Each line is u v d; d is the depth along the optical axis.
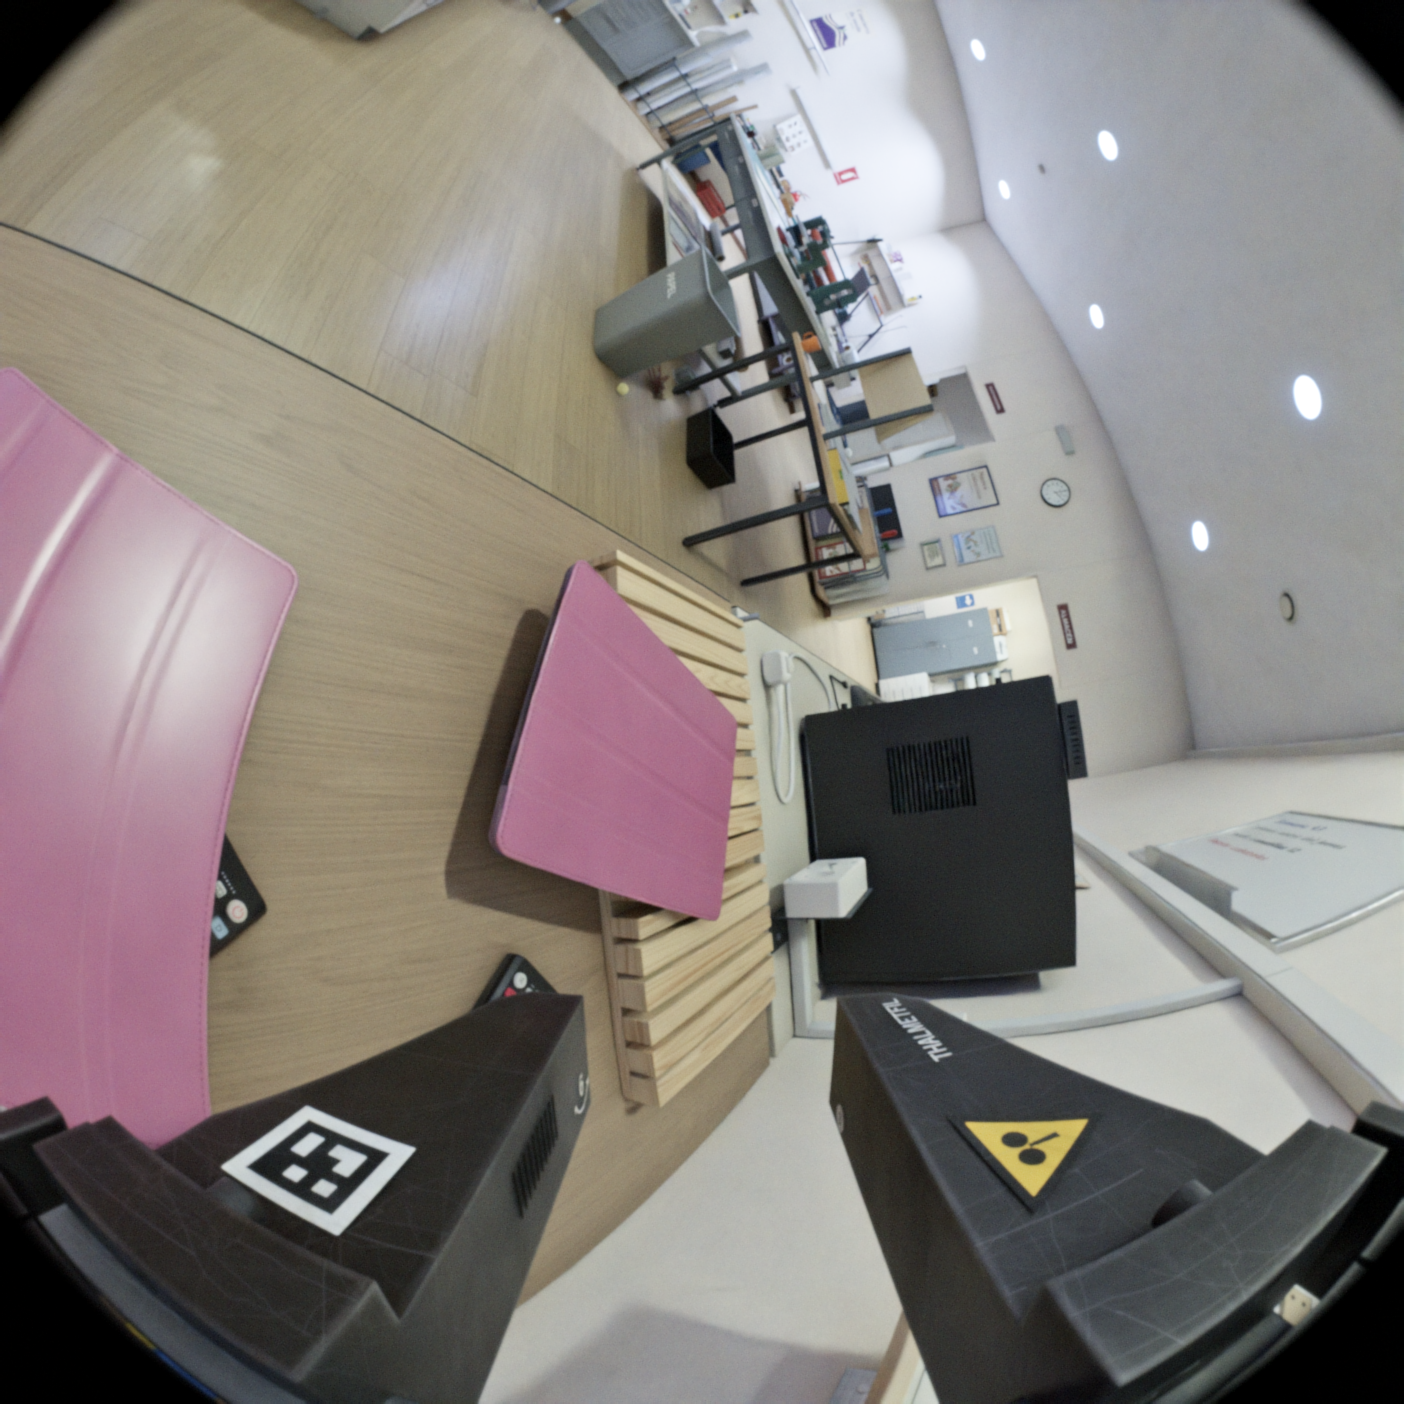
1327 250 0.590
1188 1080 0.270
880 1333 0.134
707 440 2.795
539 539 0.372
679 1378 0.112
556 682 0.294
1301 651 1.703
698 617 0.507
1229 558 2.381
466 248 1.441
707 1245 0.246
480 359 1.496
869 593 4.894
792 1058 0.561
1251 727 2.348
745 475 3.739
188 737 0.131
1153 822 1.480
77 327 0.082
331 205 0.915
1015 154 2.959
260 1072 0.129
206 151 0.485
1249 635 2.280
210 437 0.160
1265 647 2.095
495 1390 0.080
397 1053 0.055
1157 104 0.969
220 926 0.131
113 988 0.074
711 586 2.841
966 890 0.665
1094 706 3.835
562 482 1.825
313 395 0.213
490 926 0.270
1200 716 3.182
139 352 0.117
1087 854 1.325
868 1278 0.190
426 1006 0.218
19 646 0.071
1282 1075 0.188
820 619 4.965
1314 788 1.028
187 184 0.483
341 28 0.657
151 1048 0.076
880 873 0.728
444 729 0.274
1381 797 0.618
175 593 0.135
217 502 0.166
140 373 0.121
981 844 0.668
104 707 0.102
